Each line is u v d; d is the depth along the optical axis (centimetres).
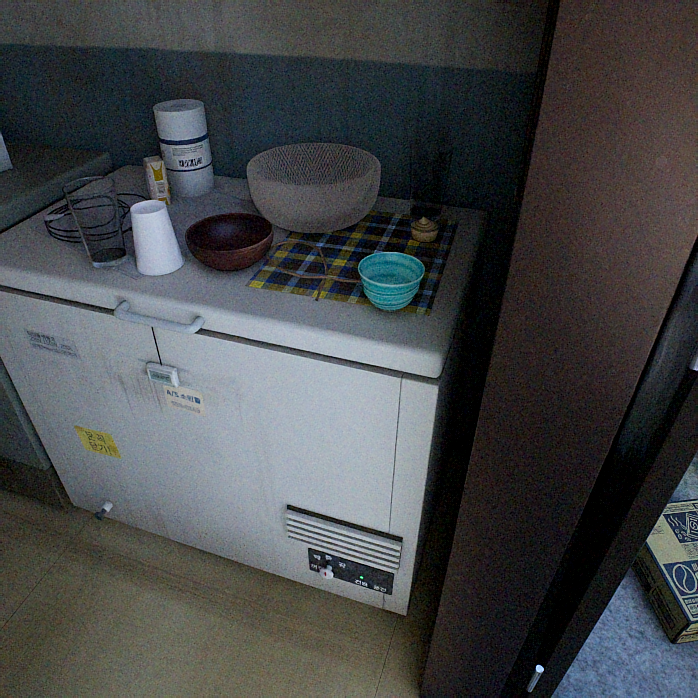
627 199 47.4
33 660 126.4
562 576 144.2
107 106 145.3
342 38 117.0
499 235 131.6
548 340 58.1
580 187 48.1
